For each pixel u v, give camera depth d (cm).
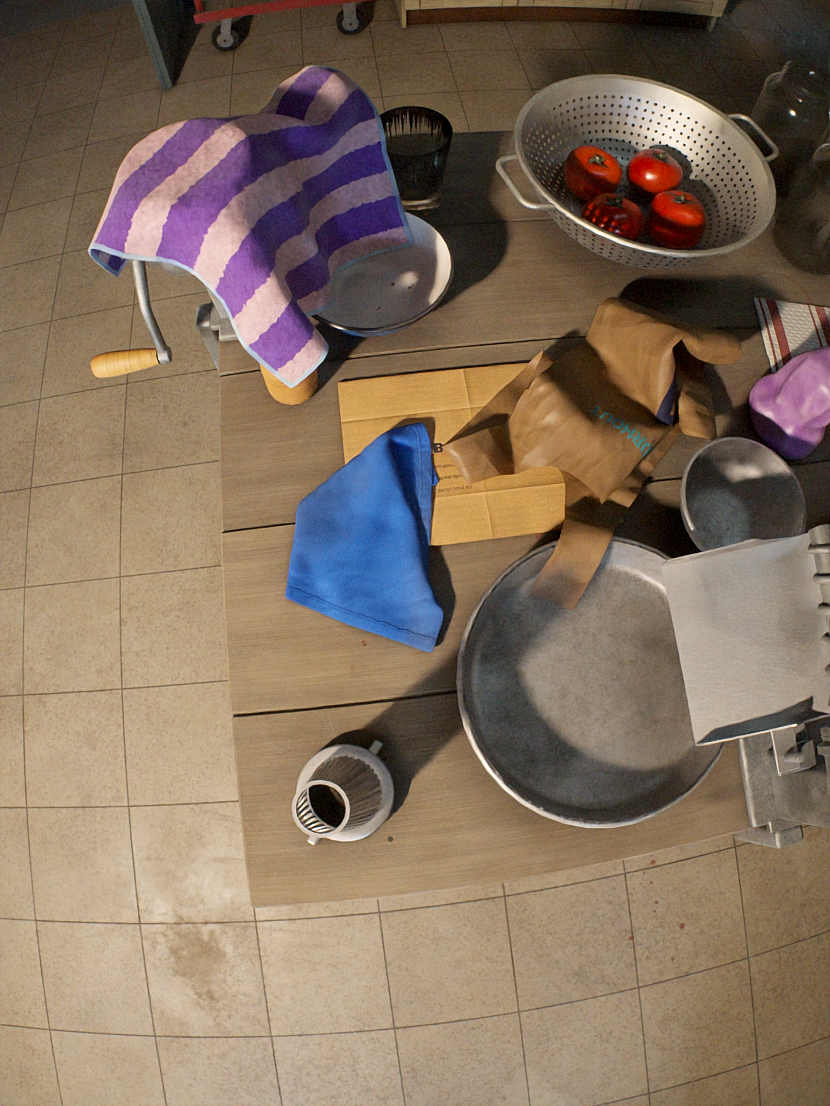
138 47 209.7
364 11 212.5
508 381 66.1
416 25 208.5
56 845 123.8
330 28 208.7
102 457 152.7
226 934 118.6
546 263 71.7
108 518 147.7
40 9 227.0
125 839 124.7
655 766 54.3
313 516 61.0
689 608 50.7
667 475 63.2
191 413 156.0
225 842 124.9
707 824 52.5
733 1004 111.0
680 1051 108.3
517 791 50.6
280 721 56.2
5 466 152.6
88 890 120.9
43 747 130.7
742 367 67.2
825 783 43.9
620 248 61.8
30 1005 111.8
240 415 65.8
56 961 115.4
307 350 54.9
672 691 56.4
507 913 119.8
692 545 60.8
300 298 59.1
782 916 116.7
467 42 204.4
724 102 195.5
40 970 114.6
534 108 66.4
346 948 117.9
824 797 44.0
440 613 58.1
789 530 57.3
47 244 176.3
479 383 66.1
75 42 214.3
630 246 59.0
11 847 123.3
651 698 56.3
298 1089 107.6
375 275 71.1
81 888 121.0
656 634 58.1
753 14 218.4
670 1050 108.5
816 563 44.9
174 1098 106.2
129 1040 110.3
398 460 63.1
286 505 62.6
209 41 208.5
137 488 150.0
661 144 72.5
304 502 61.5
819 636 46.9
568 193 72.9
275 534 61.7
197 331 163.8
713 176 70.1
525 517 61.5
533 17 208.1
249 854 52.5
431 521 61.5
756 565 49.9
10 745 130.7
